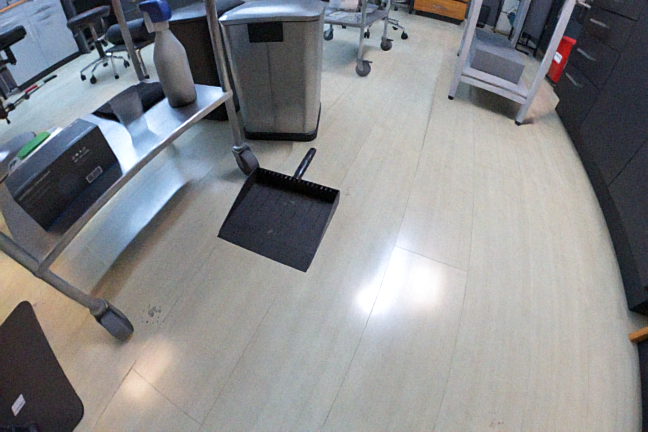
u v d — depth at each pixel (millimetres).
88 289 493
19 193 242
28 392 298
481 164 809
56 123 1058
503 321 473
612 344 391
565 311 469
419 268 566
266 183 726
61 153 295
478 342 449
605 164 643
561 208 686
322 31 704
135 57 602
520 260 570
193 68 784
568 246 590
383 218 657
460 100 1116
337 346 458
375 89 1129
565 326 445
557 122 1088
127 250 574
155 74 1350
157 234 610
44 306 444
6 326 376
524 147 897
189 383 396
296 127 816
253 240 604
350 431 356
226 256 579
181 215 652
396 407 381
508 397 368
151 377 392
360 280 549
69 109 1158
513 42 1331
